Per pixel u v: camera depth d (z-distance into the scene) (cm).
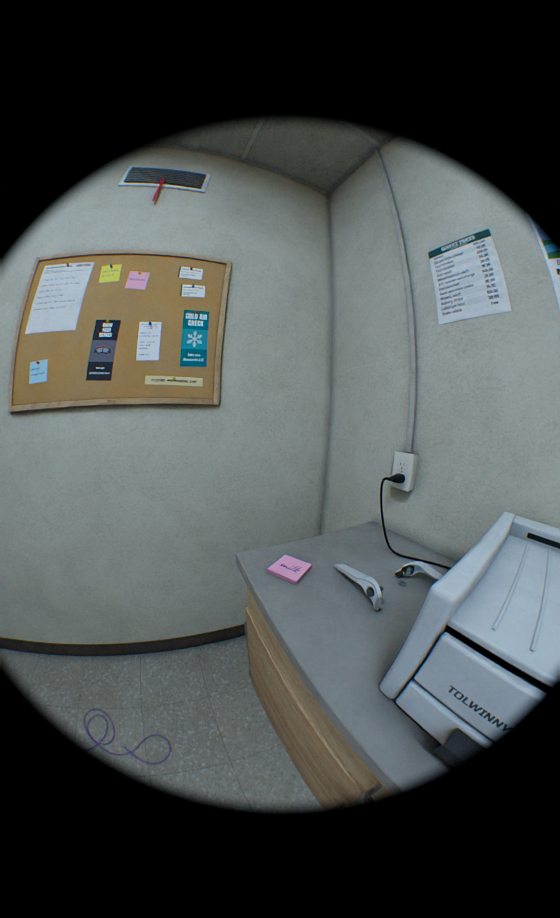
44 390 45.5
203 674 72.2
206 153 40.5
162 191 42.5
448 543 50.3
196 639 87.0
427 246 42.1
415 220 41.3
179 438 72.0
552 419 25.8
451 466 50.3
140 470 67.4
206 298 64.5
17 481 44.9
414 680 15.1
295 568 47.7
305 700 26.7
